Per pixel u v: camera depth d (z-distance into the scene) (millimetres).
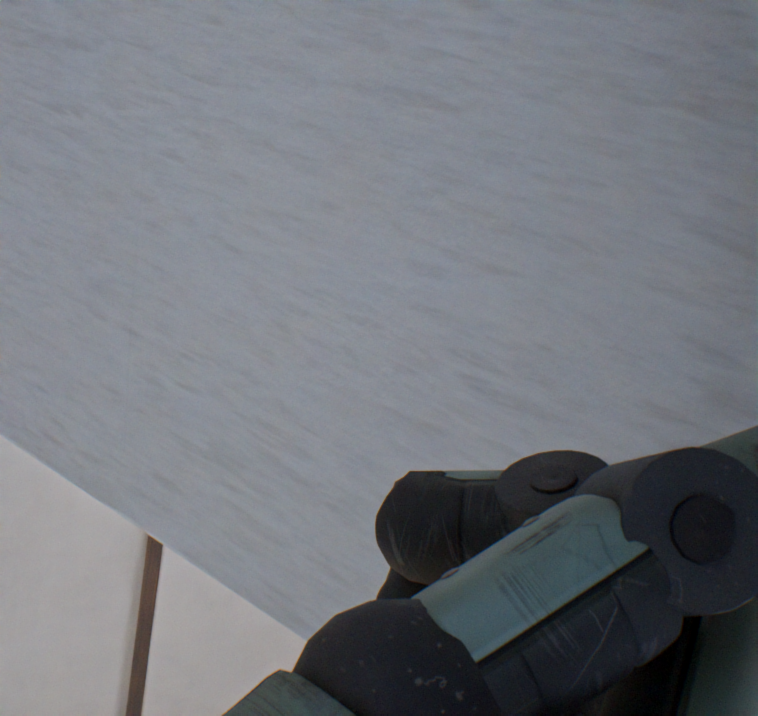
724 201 569
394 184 693
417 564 269
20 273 918
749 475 221
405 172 689
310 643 218
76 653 1574
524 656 213
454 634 213
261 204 760
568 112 623
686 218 581
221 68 785
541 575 216
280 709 209
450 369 666
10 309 925
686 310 580
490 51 654
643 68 597
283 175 748
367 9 708
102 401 854
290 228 744
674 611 218
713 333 572
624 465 228
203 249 792
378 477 697
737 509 220
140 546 1583
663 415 587
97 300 860
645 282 594
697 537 218
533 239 635
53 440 889
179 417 804
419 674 209
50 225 896
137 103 836
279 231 749
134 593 1589
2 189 935
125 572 1581
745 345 562
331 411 720
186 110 805
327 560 720
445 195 671
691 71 581
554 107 628
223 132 782
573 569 216
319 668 213
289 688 212
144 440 825
